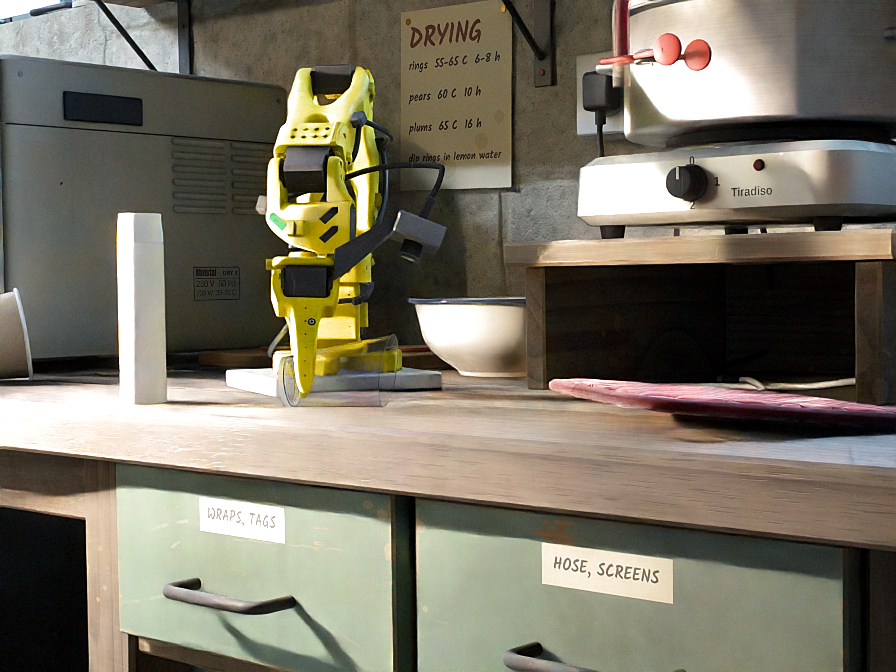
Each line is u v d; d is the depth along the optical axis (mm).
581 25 1626
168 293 1677
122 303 1148
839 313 1346
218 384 1354
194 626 1097
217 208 1723
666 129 1158
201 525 1086
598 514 821
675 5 1141
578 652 865
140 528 1135
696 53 1038
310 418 1007
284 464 986
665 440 840
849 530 721
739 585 793
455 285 1761
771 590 780
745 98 1111
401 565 966
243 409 1086
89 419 1129
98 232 1607
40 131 1552
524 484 853
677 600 819
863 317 1034
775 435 857
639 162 1167
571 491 831
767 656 783
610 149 1607
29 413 1181
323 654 1007
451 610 929
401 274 1817
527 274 1228
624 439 848
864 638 785
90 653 1207
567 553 867
